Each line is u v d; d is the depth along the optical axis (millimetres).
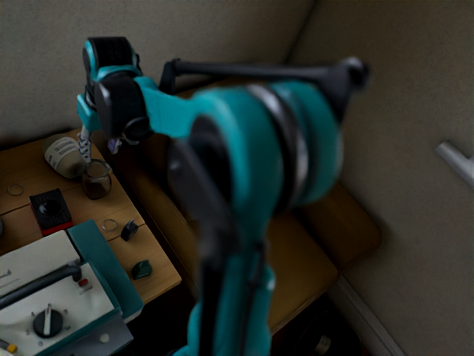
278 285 1293
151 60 1035
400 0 1080
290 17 1273
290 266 1343
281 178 251
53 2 744
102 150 1223
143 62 1023
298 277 1332
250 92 274
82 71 922
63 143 903
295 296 1299
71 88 943
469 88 1030
